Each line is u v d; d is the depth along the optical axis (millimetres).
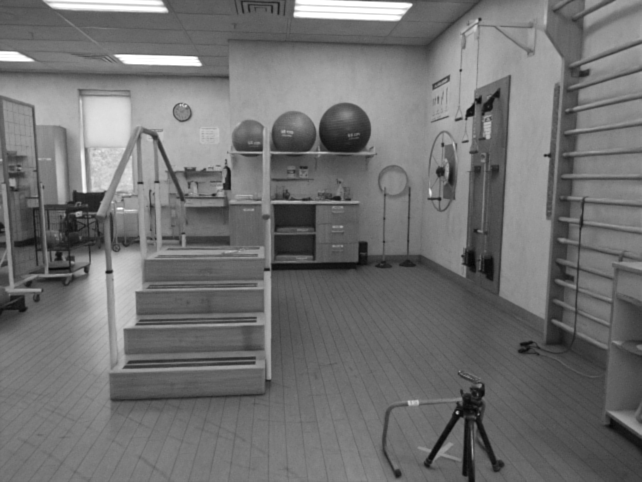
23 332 3606
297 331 3653
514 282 4080
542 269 3654
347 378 2805
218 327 2791
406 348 3299
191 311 3031
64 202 8087
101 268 6109
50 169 7781
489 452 1891
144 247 3235
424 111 6404
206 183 8515
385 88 6315
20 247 4566
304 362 3044
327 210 5926
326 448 2082
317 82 6222
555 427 2264
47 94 8075
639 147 2547
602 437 2178
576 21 3107
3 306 3814
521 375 2857
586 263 3142
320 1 4712
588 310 3126
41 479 1862
